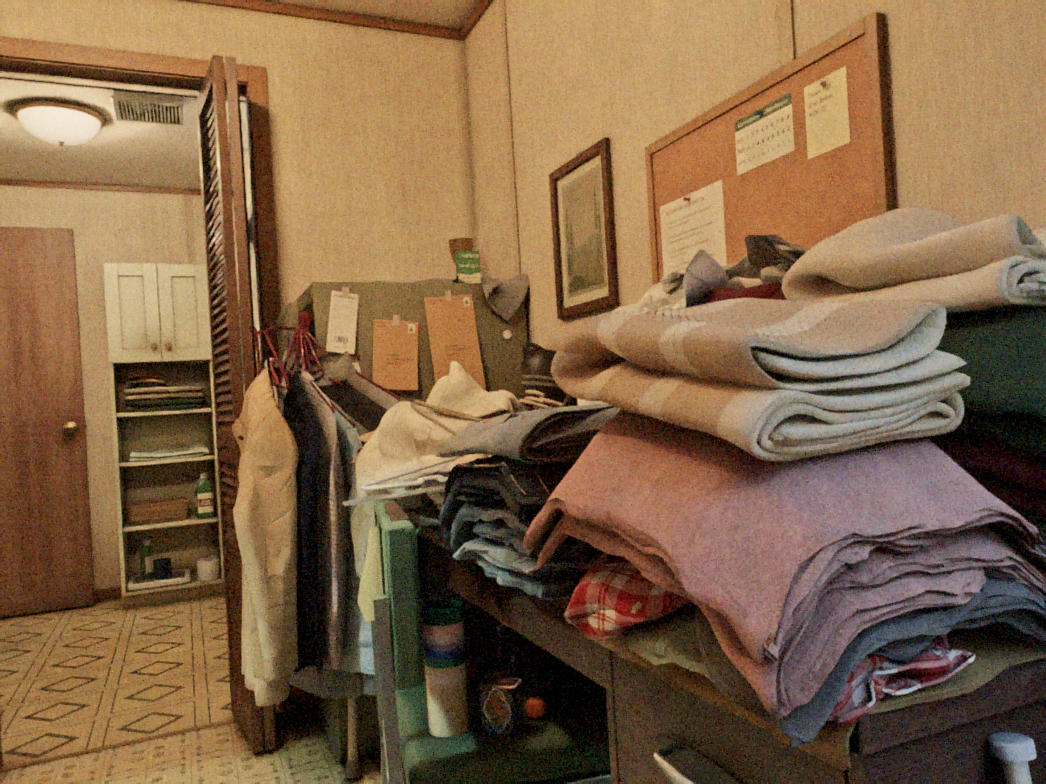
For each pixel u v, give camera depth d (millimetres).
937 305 654
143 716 2588
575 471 758
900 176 1166
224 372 2431
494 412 1516
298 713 2514
